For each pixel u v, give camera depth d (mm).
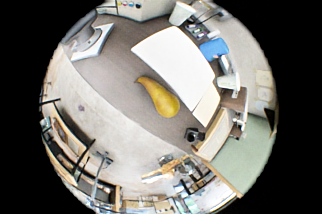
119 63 150
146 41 145
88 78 129
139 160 1181
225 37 142
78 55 78
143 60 165
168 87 202
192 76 206
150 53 158
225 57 245
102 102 809
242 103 161
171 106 149
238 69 245
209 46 153
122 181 1243
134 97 183
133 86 176
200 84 221
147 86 159
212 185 2025
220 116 277
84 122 756
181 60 184
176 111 160
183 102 226
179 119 236
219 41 106
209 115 280
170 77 188
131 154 1105
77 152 536
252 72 135
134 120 197
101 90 152
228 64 263
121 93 171
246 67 165
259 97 155
